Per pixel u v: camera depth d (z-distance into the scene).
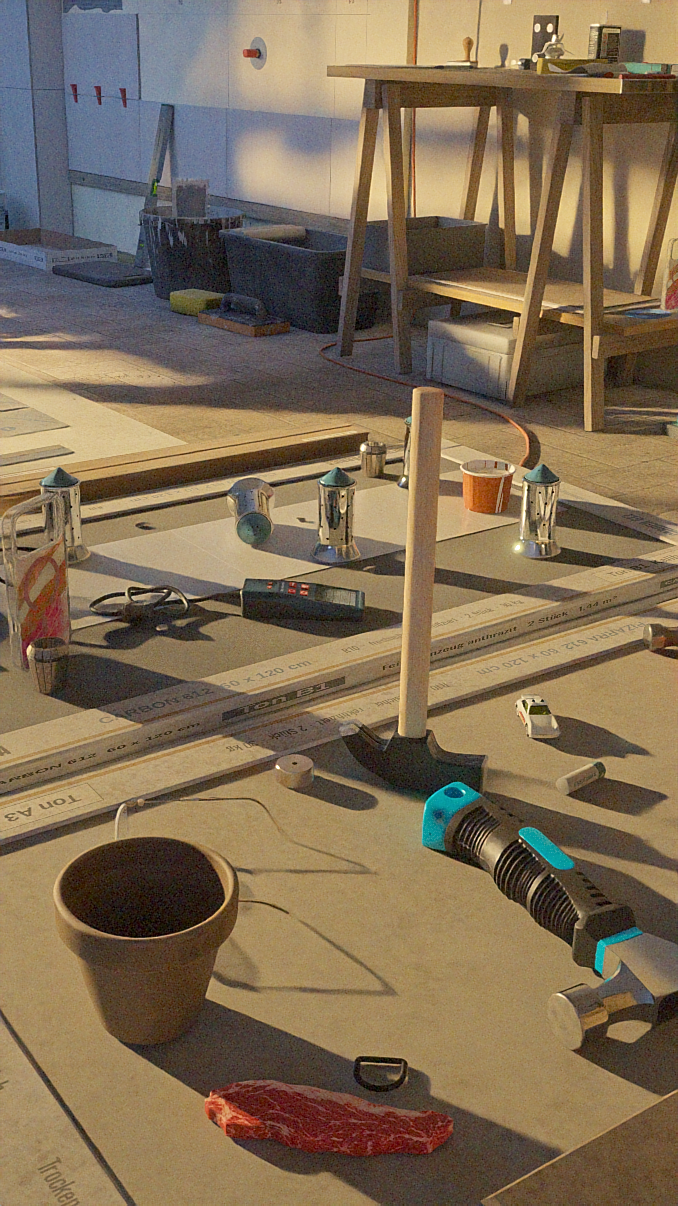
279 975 0.909
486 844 1.011
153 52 5.020
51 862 1.027
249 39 4.544
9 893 0.989
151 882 0.883
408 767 1.125
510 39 3.677
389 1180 0.748
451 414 3.236
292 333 4.078
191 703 1.265
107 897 0.873
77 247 5.440
